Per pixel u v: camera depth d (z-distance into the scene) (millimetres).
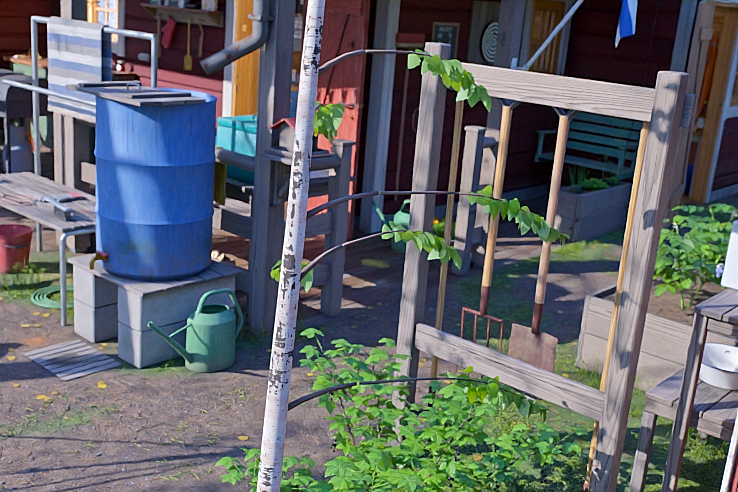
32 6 9544
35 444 3549
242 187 4943
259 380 4296
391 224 2402
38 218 4745
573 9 5617
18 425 3685
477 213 6302
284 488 2632
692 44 7389
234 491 3335
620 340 2885
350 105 6574
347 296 5583
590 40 8650
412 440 2746
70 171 5827
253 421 3883
